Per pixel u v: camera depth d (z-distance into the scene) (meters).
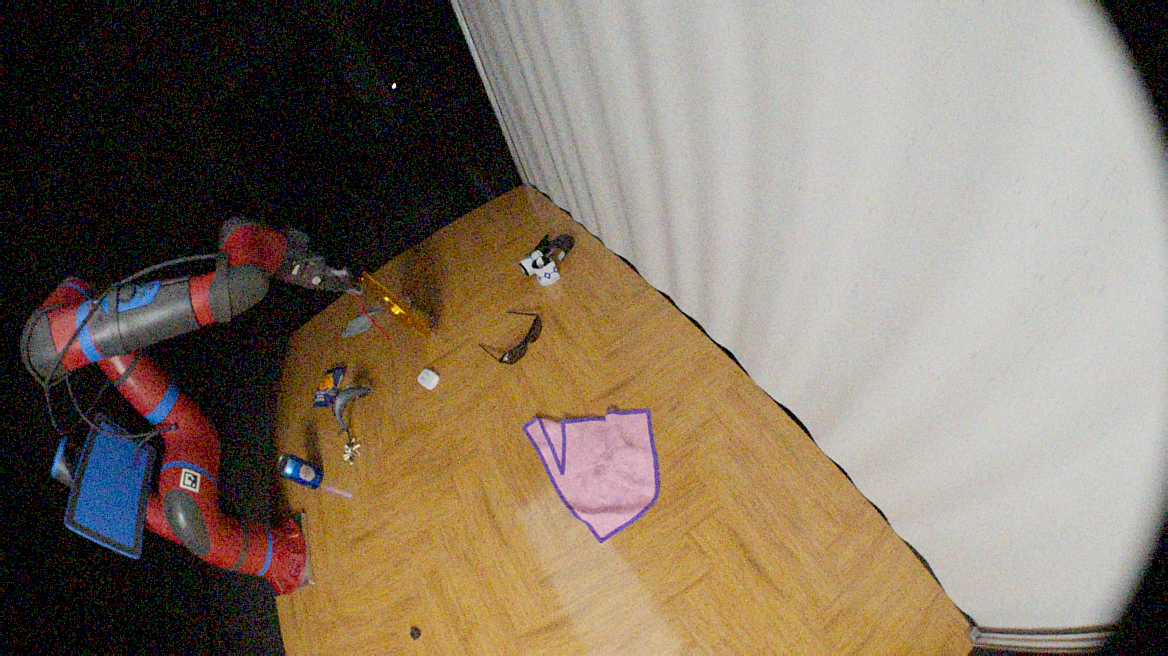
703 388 0.620
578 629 0.402
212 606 0.936
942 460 0.249
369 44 6.321
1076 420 0.086
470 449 0.647
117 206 3.243
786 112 0.254
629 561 0.460
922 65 0.121
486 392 0.727
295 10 4.376
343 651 0.382
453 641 0.405
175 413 0.336
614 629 0.394
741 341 0.589
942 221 0.174
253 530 0.434
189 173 4.984
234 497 1.543
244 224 0.363
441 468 0.631
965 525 0.223
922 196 0.182
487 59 0.883
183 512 0.262
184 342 4.534
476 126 5.439
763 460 0.508
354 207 4.543
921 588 0.282
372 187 4.949
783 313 0.429
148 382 0.278
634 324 0.752
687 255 0.599
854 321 0.325
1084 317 0.074
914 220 0.200
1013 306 0.136
